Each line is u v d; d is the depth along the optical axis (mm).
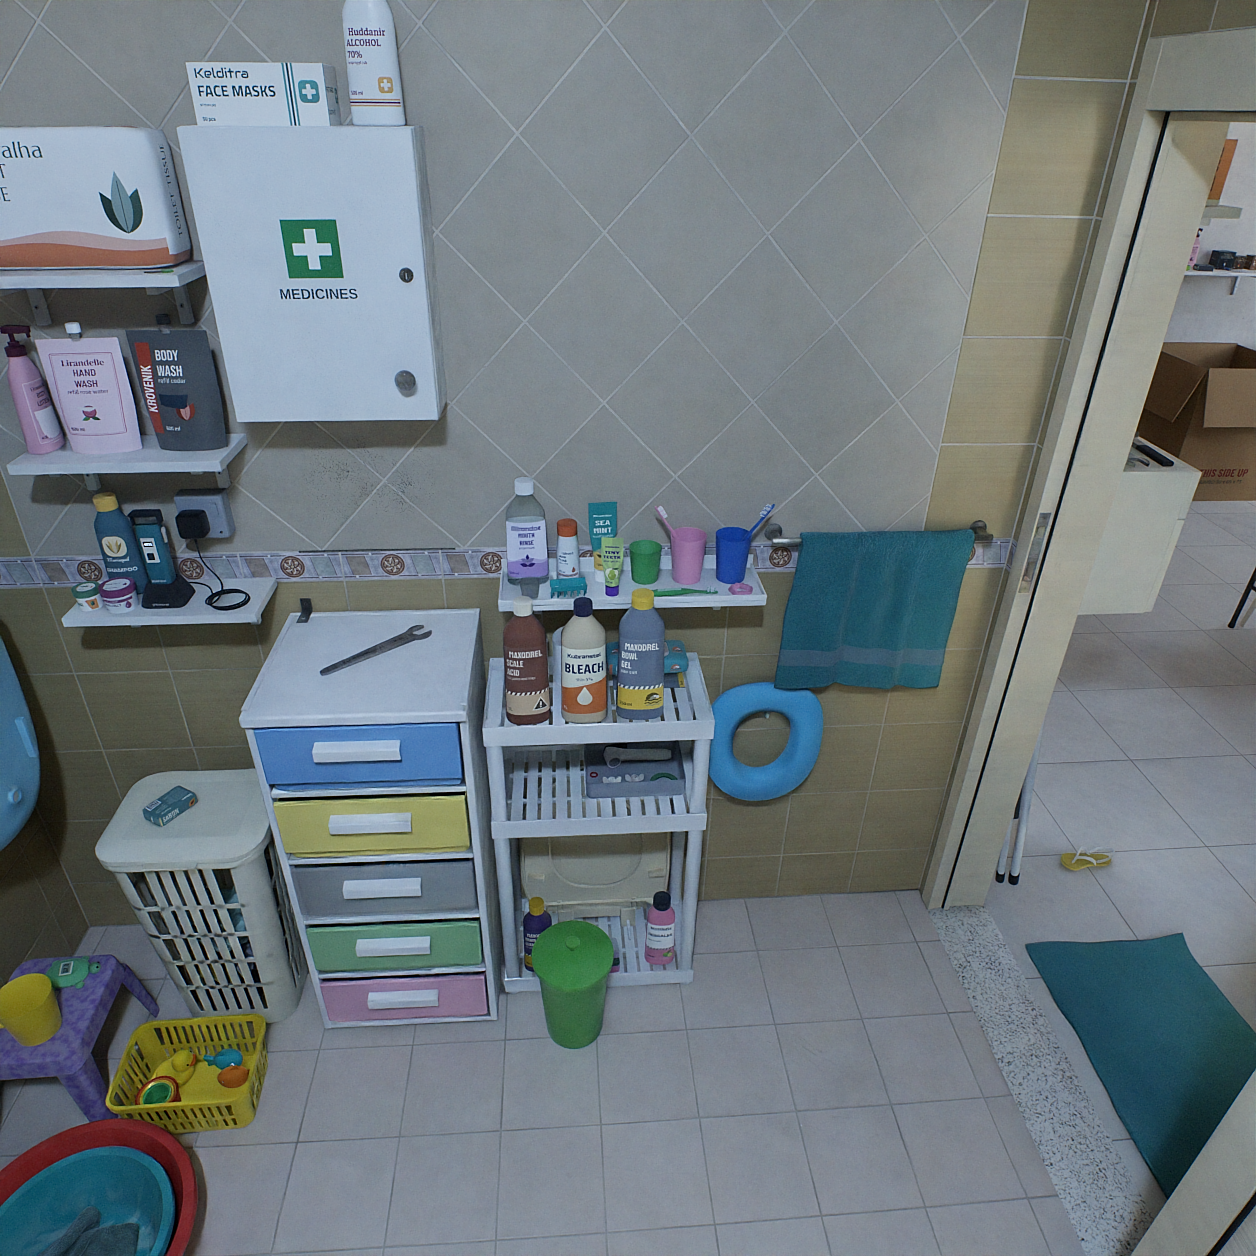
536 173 1420
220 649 1832
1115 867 2452
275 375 1426
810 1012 2044
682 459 1693
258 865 1740
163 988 2069
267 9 1280
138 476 1629
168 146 1333
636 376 1604
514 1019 2017
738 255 1508
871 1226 1644
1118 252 1483
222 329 1383
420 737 1540
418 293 1378
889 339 1602
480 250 1474
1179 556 4223
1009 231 1519
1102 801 2691
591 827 1814
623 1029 2000
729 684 1975
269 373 1424
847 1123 1816
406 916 1789
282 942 1899
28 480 1616
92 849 2088
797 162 1440
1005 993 2082
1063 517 1725
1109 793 2723
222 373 1545
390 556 1752
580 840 2146
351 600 1796
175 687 1874
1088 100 1422
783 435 1683
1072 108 1426
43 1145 1604
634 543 1754
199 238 1314
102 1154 1614
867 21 1344
